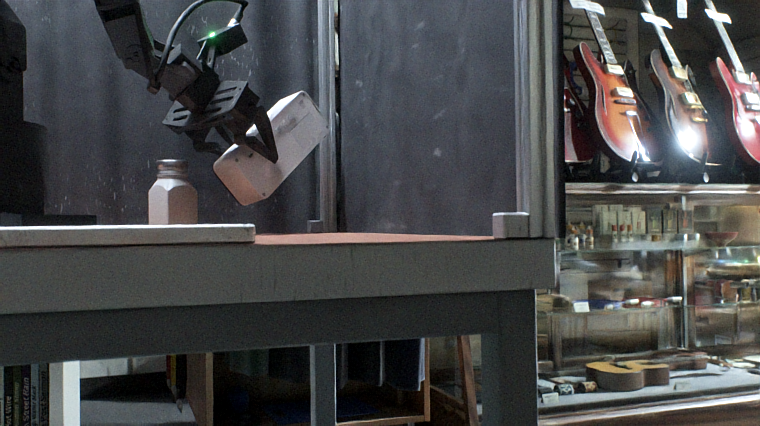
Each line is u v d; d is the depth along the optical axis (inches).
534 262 19.85
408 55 31.61
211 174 40.87
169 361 89.45
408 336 19.08
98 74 38.75
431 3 29.31
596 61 108.58
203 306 17.45
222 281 17.21
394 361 76.32
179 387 78.79
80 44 38.62
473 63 25.47
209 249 17.13
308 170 42.14
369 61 37.21
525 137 20.07
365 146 38.02
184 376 75.43
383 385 90.57
